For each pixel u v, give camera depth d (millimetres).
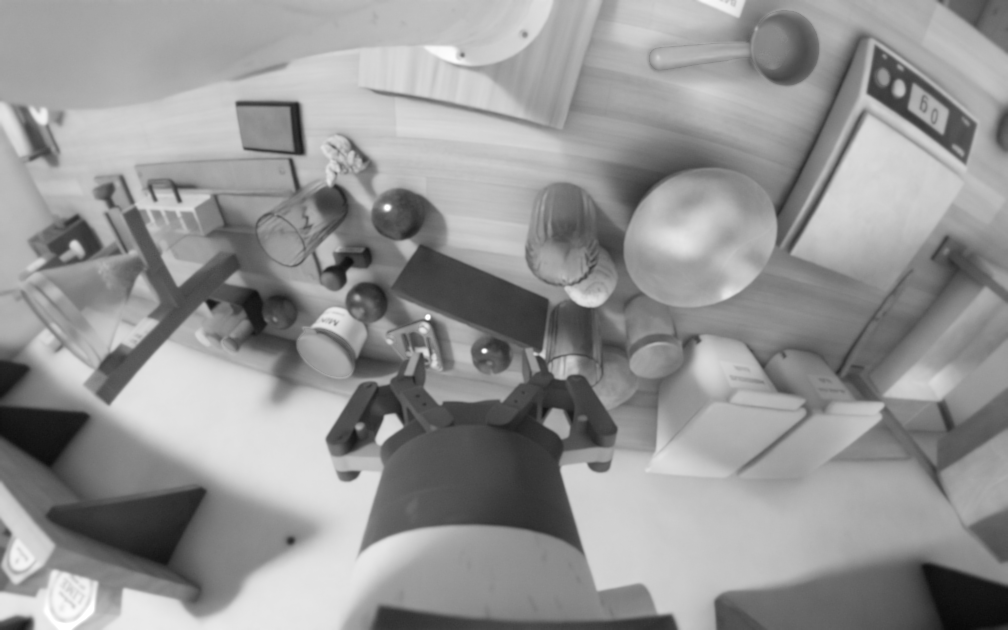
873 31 163
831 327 381
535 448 117
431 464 99
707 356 391
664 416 447
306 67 278
